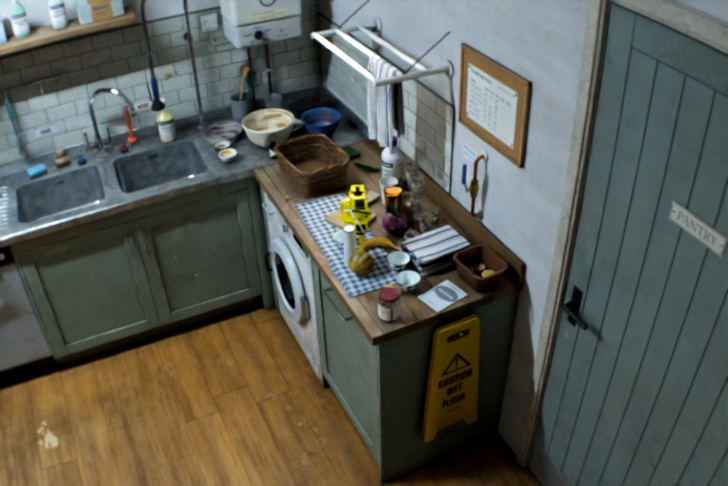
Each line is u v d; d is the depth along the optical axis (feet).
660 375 6.532
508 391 9.586
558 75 6.754
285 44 12.150
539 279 8.129
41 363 11.197
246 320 12.382
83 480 9.531
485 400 9.587
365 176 10.558
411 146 10.209
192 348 11.816
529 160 7.653
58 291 10.488
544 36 6.763
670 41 5.285
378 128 9.321
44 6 9.901
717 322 5.645
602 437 7.734
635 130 5.993
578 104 6.510
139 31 10.821
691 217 5.630
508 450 9.945
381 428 8.827
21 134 10.761
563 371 8.168
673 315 6.161
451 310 8.123
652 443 6.885
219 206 11.034
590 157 6.684
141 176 11.632
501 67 7.516
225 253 11.595
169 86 11.579
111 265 10.704
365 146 11.320
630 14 5.601
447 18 8.332
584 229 7.093
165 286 11.388
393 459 9.351
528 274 8.323
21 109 10.547
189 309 11.829
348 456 9.956
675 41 5.235
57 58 10.407
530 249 8.135
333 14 11.530
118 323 11.334
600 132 6.440
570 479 8.630
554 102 6.944
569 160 6.893
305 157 10.870
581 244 7.209
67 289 10.547
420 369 8.523
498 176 8.339
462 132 8.820
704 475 6.207
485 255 8.613
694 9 4.898
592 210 6.886
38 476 9.544
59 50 10.356
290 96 12.729
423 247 8.718
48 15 10.006
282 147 10.589
